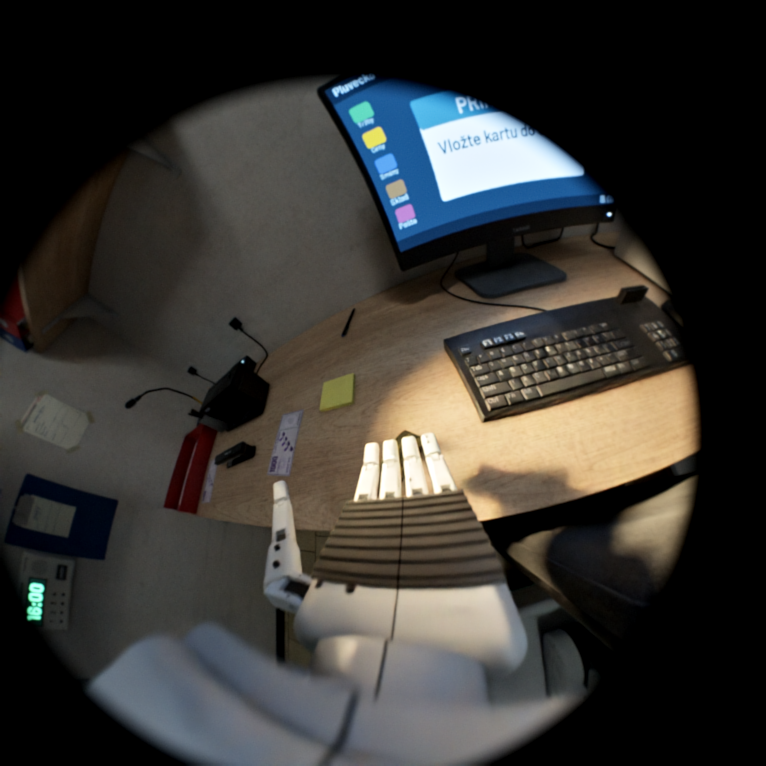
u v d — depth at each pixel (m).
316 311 0.546
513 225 0.161
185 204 0.212
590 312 0.131
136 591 0.370
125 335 0.489
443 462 0.130
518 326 0.198
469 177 0.122
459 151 0.093
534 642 0.197
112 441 0.448
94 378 0.400
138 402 0.557
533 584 0.329
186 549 0.598
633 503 0.091
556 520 0.170
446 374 0.262
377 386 0.325
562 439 0.143
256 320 0.559
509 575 0.501
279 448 0.393
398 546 0.066
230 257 0.361
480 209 0.159
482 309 0.270
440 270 0.386
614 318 0.106
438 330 0.306
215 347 0.639
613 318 0.107
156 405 0.628
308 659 0.693
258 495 0.368
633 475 0.078
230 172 0.180
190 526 0.649
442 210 0.178
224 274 0.401
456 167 0.115
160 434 0.628
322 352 0.474
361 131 0.093
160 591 0.441
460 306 0.301
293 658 0.725
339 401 0.346
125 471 0.474
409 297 0.396
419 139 0.092
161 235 0.255
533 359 0.172
